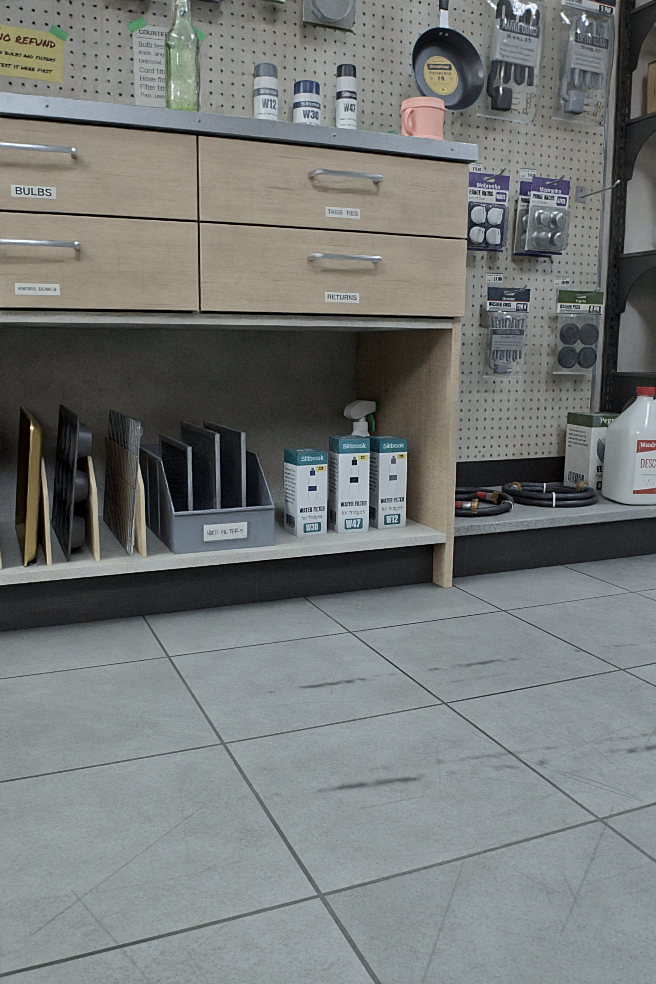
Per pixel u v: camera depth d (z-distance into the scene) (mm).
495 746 1061
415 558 1788
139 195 1378
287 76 1910
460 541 1838
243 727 1111
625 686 1251
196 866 808
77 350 1837
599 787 959
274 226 1576
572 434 2270
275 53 1890
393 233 1576
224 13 1831
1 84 1682
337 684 1257
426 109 1595
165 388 1927
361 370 2082
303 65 1920
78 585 1516
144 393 1910
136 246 1390
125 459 1618
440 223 1603
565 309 2222
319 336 2054
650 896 762
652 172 2393
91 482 1491
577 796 939
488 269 2202
